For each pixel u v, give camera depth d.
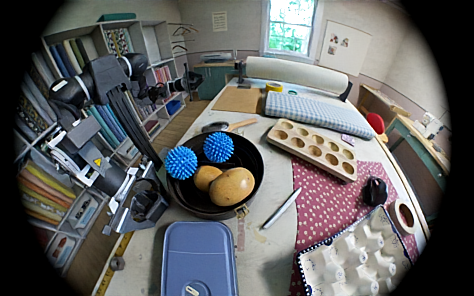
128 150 1.443
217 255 0.152
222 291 0.109
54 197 0.432
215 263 0.142
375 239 0.118
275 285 0.133
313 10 1.222
